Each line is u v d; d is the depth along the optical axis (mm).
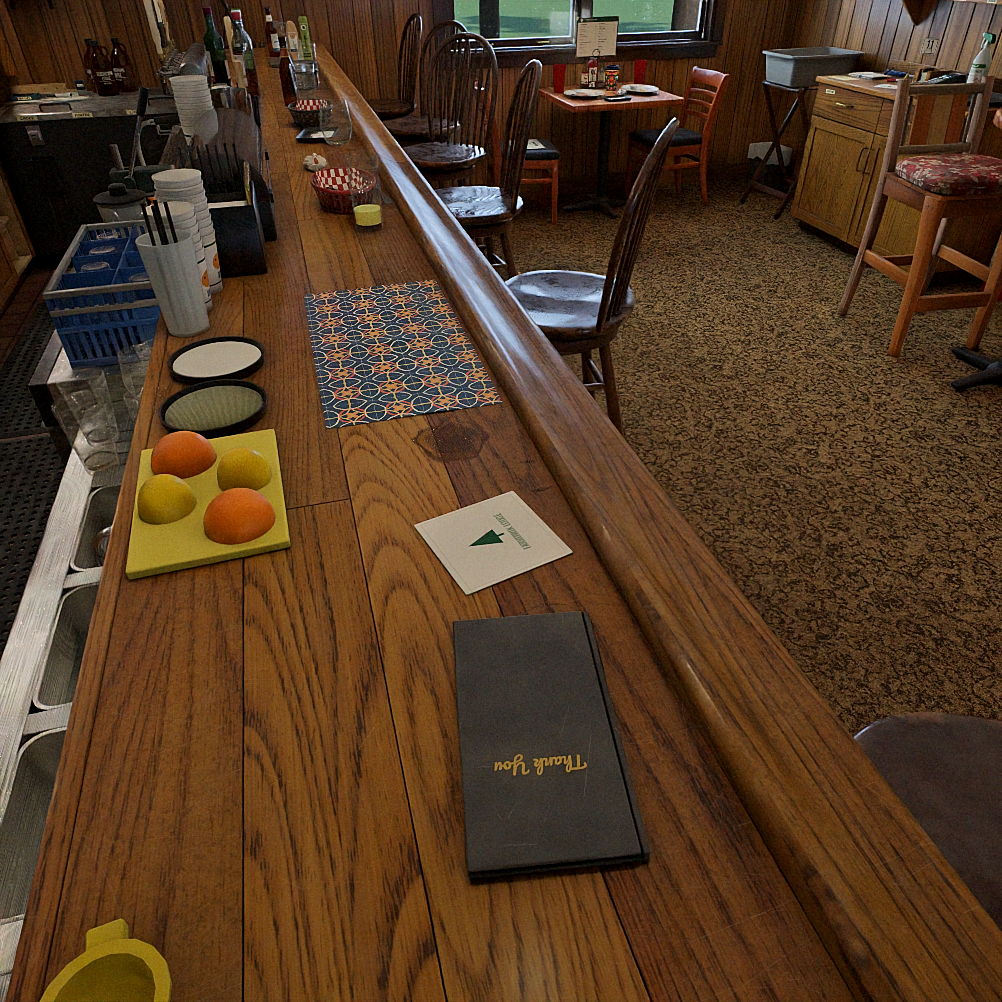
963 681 1978
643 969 461
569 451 886
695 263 4520
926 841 528
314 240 1588
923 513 2552
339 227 1658
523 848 509
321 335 1204
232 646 676
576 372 3405
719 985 454
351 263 1473
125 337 1677
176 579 748
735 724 573
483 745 575
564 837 515
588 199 5534
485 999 449
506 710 600
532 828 521
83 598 1215
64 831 537
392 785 563
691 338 3679
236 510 767
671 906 491
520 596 723
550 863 503
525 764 561
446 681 641
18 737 978
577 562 762
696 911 488
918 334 3688
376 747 590
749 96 5735
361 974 460
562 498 849
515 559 763
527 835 517
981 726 976
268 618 703
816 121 4619
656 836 529
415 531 804
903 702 1926
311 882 506
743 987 453
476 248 1547
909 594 2240
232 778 569
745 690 625
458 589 732
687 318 3872
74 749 591
